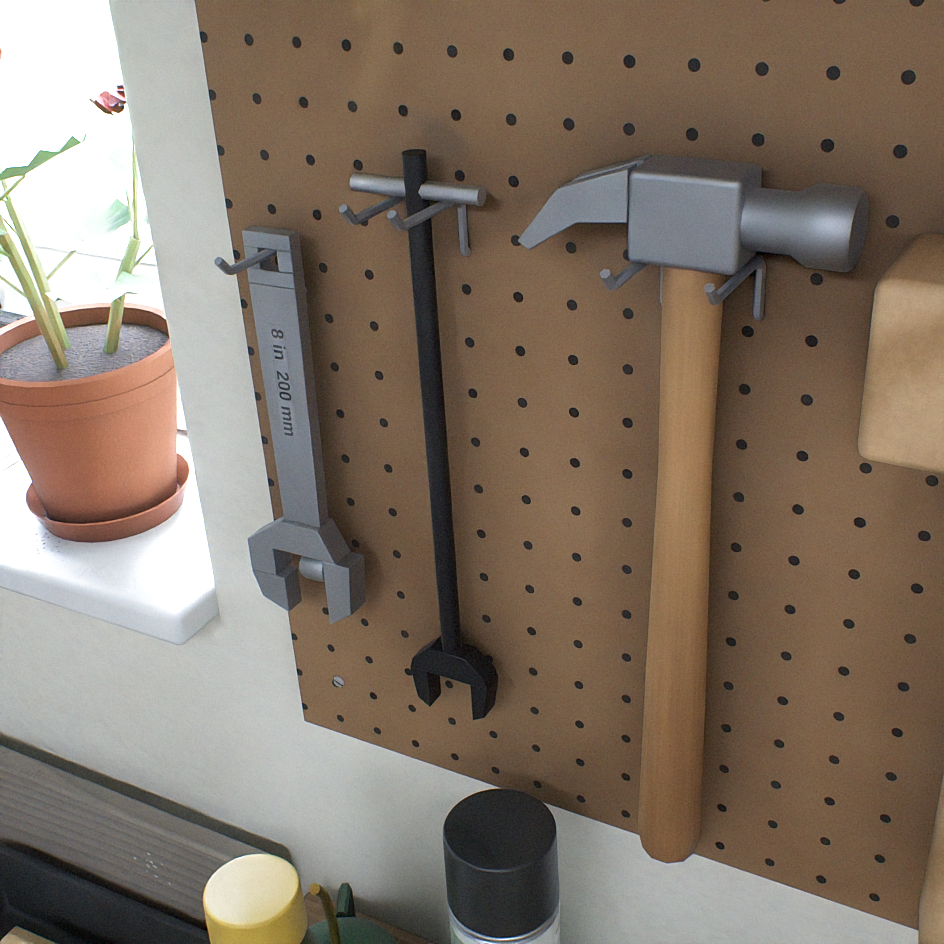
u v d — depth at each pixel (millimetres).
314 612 705
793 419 510
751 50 452
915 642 530
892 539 513
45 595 815
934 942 530
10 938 876
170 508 852
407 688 697
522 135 511
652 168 458
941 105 430
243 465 718
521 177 520
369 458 632
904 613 526
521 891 609
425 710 698
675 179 451
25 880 943
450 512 596
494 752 686
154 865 888
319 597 697
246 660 796
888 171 449
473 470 603
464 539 626
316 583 693
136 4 607
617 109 487
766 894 673
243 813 874
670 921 717
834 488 516
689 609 531
